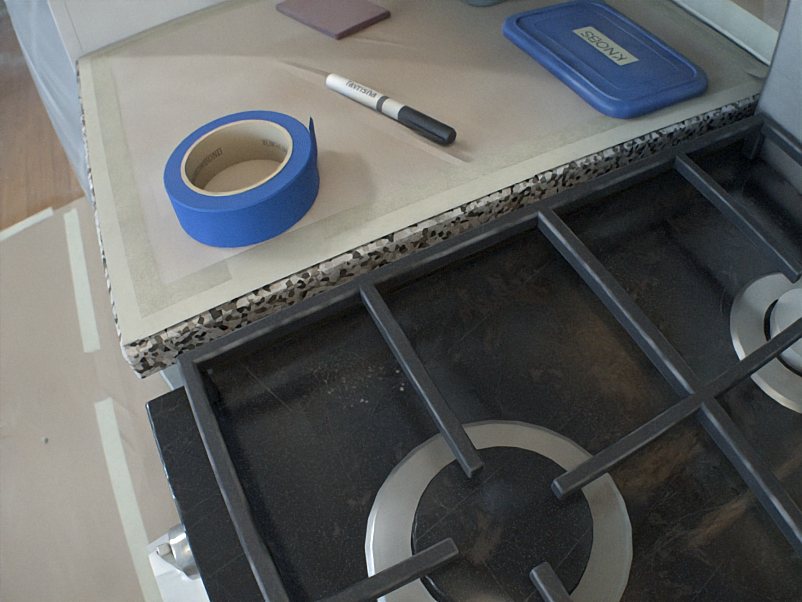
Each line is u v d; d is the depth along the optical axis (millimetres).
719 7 571
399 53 564
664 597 314
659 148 498
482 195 442
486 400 398
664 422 332
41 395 1426
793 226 476
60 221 1809
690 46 567
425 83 531
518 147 472
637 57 532
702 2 589
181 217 420
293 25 614
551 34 558
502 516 326
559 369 408
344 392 407
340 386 409
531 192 459
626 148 476
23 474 1294
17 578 1137
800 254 457
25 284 1658
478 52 560
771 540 325
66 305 1599
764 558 319
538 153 467
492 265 464
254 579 334
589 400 393
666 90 499
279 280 408
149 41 626
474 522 325
